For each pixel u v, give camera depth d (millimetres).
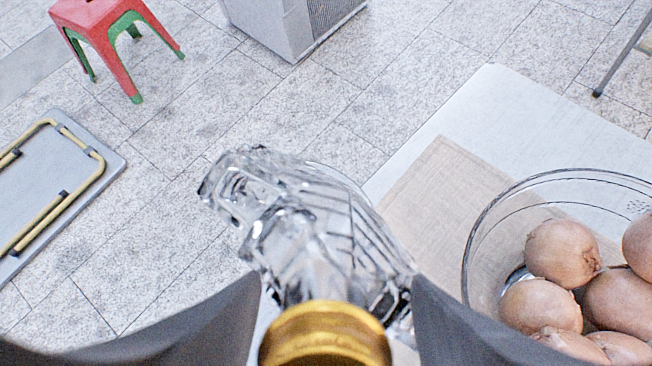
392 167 571
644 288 379
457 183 548
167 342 77
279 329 90
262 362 84
